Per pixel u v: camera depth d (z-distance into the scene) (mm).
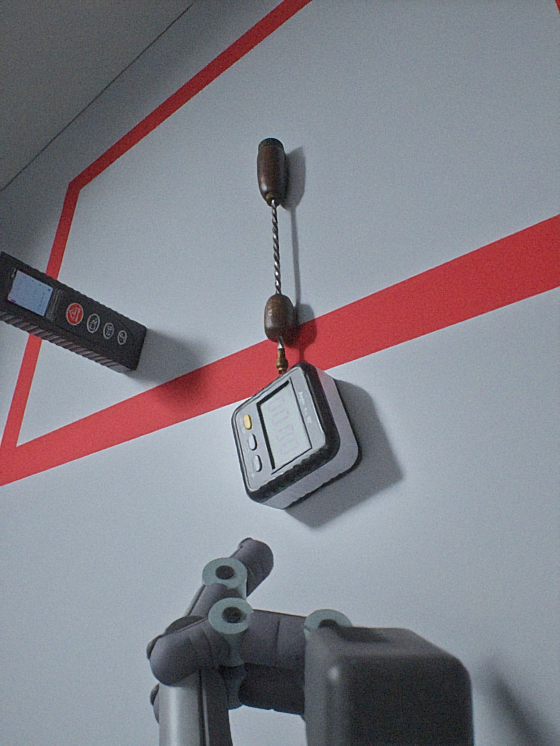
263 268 388
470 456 240
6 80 787
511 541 217
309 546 277
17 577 451
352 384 298
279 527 294
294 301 353
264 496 275
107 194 634
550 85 285
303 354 330
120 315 441
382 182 341
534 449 224
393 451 266
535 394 232
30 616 417
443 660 67
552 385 229
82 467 447
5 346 668
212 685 151
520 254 260
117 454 421
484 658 207
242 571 191
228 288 406
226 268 418
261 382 345
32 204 818
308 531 281
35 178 861
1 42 737
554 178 264
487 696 202
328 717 64
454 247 287
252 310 378
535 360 237
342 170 371
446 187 306
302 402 279
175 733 138
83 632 369
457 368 260
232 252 421
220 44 584
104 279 553
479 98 314
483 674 206
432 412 260
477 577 220
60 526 436
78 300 415
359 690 64
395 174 336
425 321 282
